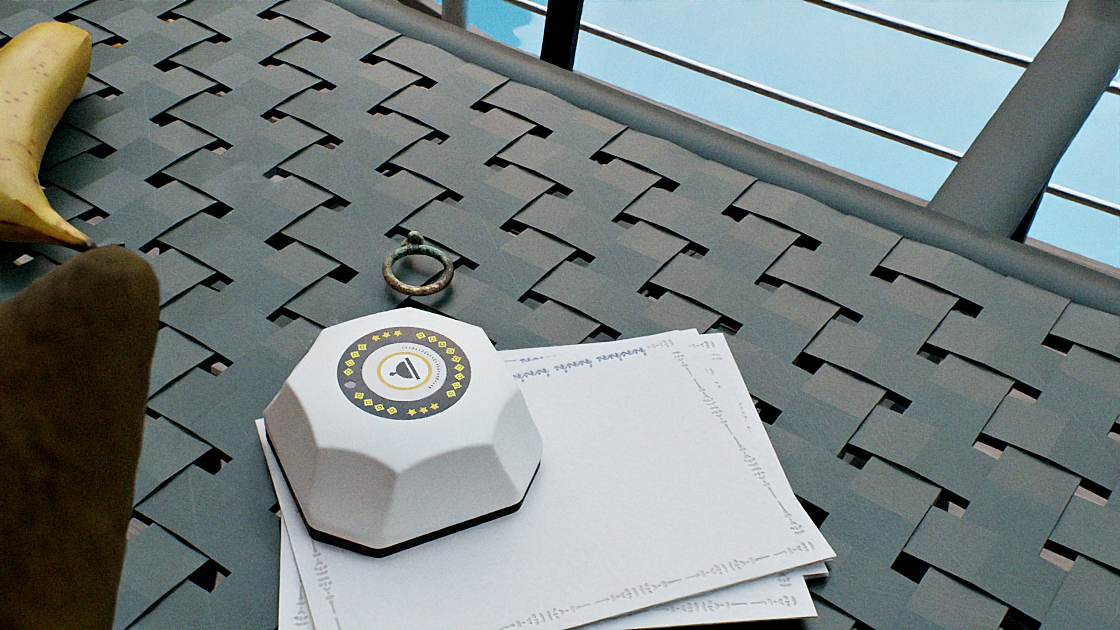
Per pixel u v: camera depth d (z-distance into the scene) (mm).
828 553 420
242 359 487
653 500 433
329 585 402
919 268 548
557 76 653
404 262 535
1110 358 511
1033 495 453
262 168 583
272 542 422
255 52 659
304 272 528
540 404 467
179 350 490
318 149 597
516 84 649
